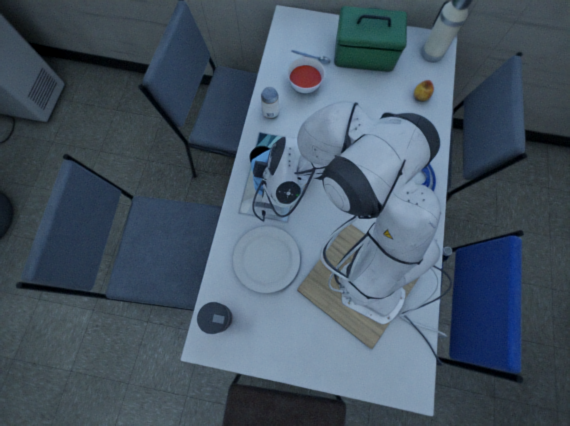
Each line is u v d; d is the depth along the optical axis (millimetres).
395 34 1278
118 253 1443
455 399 1716
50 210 1125
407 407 1041
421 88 1313
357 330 1092
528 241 1962
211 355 1080
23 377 1731
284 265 1166
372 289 748
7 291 1856
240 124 1632
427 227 563
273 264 1167
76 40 2112
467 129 1509
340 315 1105
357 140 600
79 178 1214
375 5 1496
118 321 1813
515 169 2097
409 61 1426
